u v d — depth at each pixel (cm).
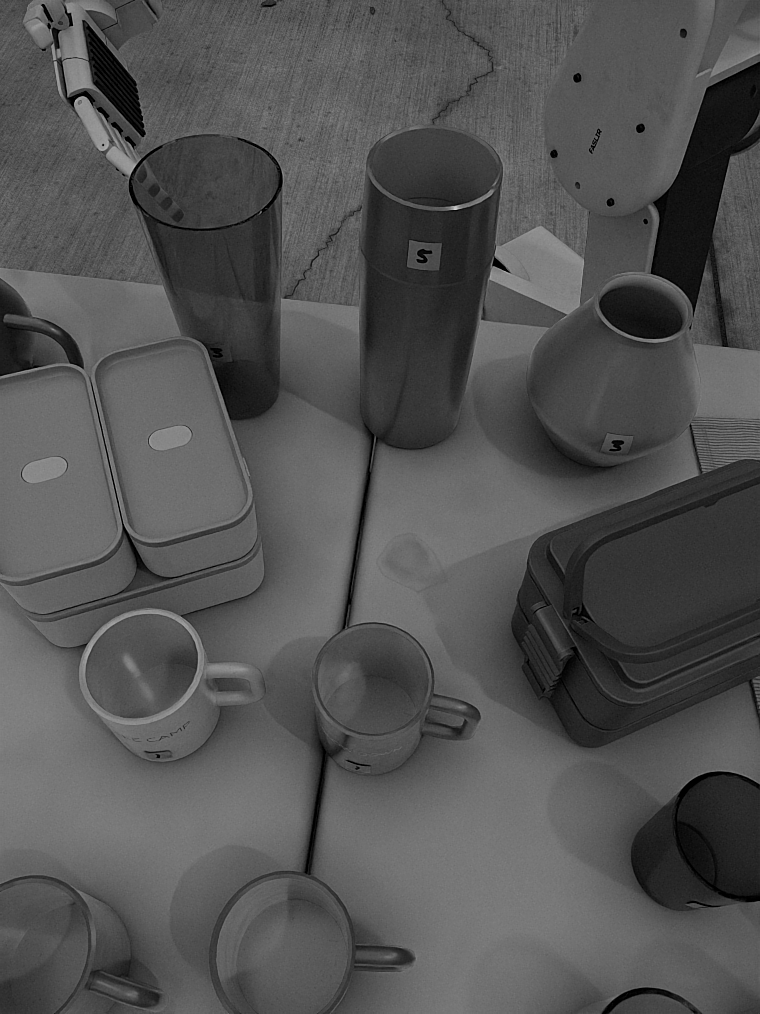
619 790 59.2
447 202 62.6
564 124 83.4
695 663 51.0
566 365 65.7
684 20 67.3
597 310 62.5
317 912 53.9
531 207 207.3
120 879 55.1
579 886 55.7
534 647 57.1
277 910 53.9
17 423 60.5
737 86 79.9
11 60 234.9
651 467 74.4
